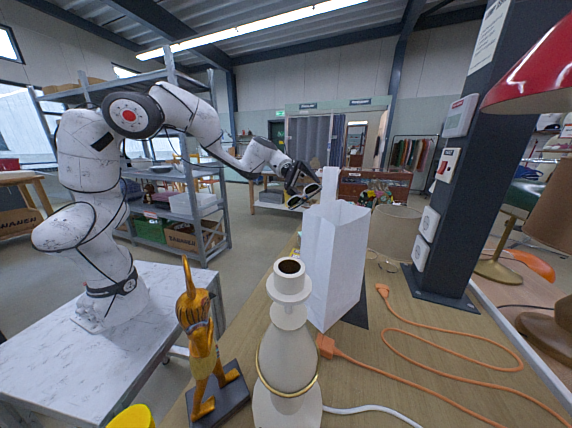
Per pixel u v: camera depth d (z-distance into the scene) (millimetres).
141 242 2214
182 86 1671
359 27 4416
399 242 667
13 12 3274
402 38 3957
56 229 391
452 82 4151
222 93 6395
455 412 286
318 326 412
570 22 176
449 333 407
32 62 3521
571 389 375
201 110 517
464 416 282
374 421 277
